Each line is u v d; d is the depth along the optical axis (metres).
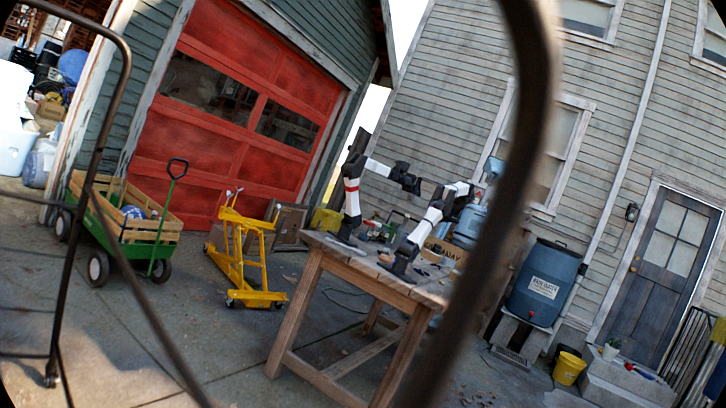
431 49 5.101
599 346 3.819
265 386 1.736
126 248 1.869
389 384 1.553
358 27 4.393
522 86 0.216
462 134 4.802
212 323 2.105
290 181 4.684
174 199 3.275
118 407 1.174
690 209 3.597
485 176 4.679
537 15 0.171
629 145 3.835
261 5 3.045
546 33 0.182
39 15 6.094
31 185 2.606
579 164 4.163
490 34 4.761
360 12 4.298
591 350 3.602
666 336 3.548
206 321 2.096
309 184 4.873
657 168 3.763
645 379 3.123
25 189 2.565
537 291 3.631
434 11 5.143
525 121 0.227
